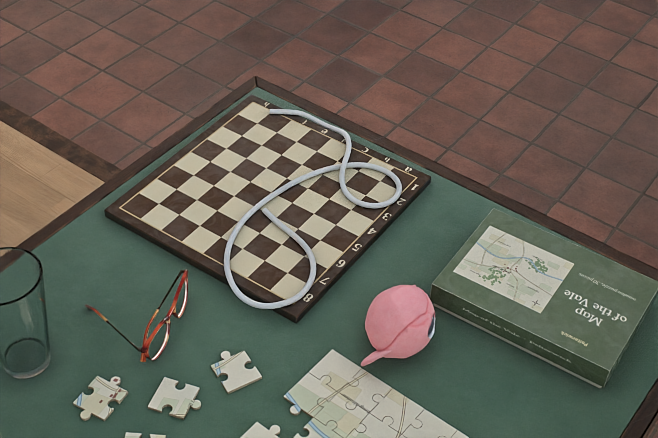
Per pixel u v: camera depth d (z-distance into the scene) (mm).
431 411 1168
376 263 1338
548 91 2831
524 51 2971
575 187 2540
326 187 1423
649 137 2693
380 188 1424
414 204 1423
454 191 1444
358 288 1305
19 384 1181
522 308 1229
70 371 1197
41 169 2540
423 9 3123
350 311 1276
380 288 1306
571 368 1198
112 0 3120
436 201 1428
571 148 2651
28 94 2764
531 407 1175
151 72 2850
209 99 2766
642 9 3158
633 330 1208
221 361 1209
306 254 1327
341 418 1153
